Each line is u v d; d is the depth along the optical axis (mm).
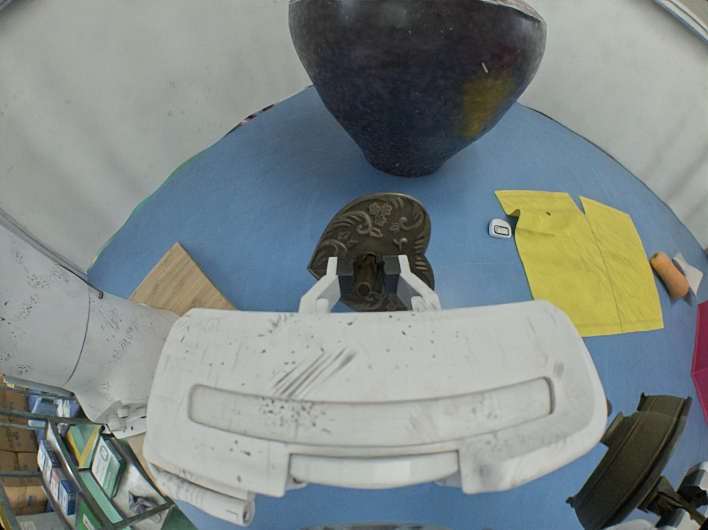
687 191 249
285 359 81
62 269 104
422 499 160
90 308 119
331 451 56
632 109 299
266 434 62
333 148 438
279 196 378
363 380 74
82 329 105
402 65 156
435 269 295
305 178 396
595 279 261
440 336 84
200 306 266
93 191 296
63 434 495
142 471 531
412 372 75
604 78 310
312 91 618
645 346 187
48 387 492
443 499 156
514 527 116
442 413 64
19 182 135
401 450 55
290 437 61
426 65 150
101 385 117
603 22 185
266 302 285
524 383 66
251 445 56
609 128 408
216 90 431
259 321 94
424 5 106
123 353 143
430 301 106
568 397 54
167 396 65
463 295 274
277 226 345
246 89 503
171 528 460
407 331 87
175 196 413
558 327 77
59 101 147
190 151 474
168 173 454
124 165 340
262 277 303
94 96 204
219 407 67
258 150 459
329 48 165
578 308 243
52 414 444
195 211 381
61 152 197
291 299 286
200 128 448
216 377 74
